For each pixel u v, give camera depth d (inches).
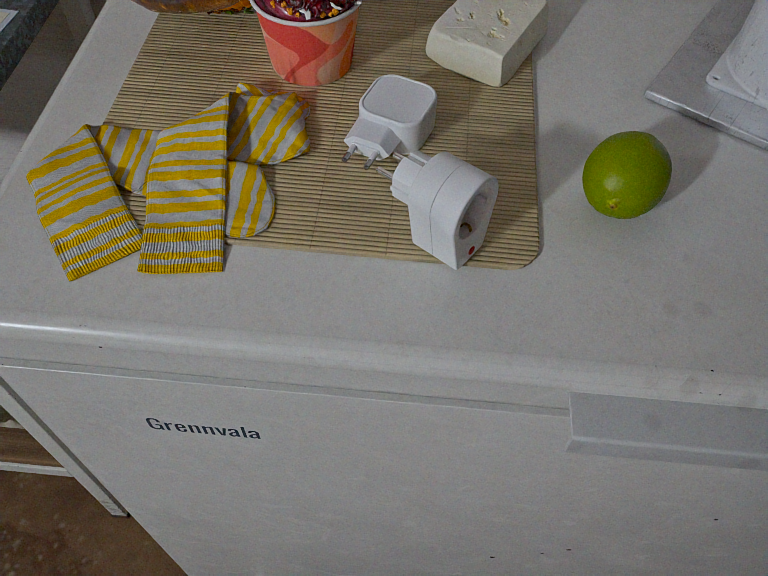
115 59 24.68
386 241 19.79
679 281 19.29
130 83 23.71
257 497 28.62
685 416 17.64
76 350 18.69
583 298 18.89
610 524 27.26
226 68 24.29
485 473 23.99
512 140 22.37
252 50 24.92
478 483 24.86
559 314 18.57
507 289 19.02
